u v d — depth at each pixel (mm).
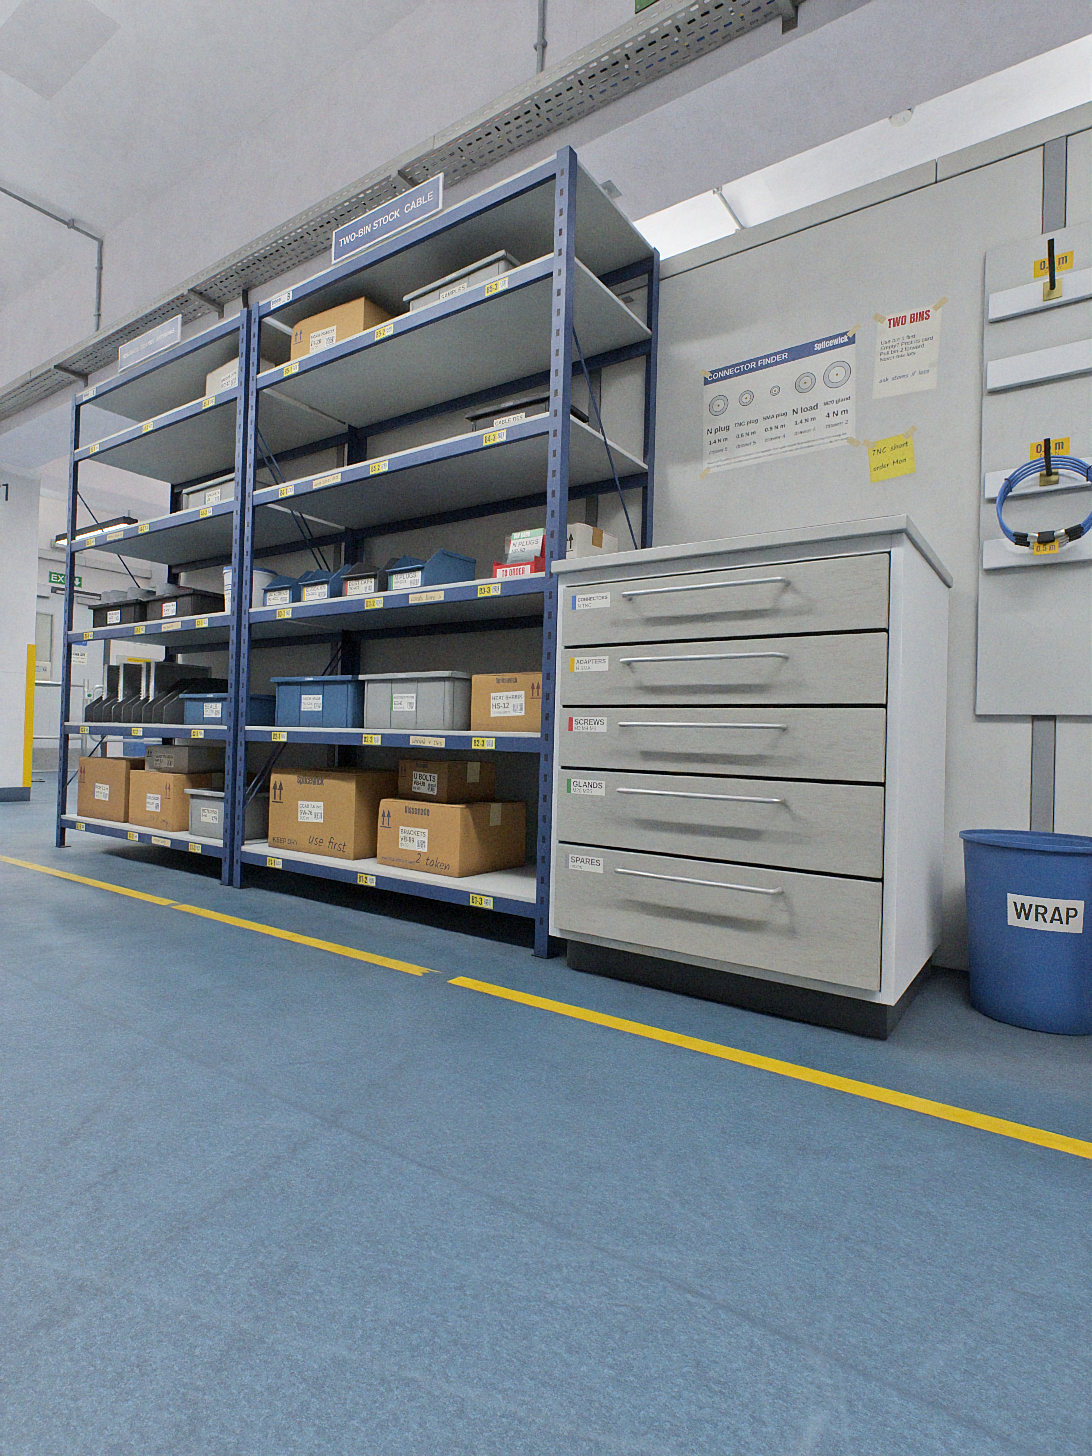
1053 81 2956
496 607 2379
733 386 2185
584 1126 1062
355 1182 914
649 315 2313
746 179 3513
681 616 1592
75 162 3523
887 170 3434
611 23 2261
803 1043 1381
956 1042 1405
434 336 2313
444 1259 784
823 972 1410
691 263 2272
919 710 1523
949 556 1863
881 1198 912
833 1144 1032
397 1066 1238
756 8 1950
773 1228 849
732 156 2333
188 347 2871
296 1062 1242
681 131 2243
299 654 3283
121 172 3579
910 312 1922
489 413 2179
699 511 2241
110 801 3221
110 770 3226
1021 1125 1098
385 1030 1387
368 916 2251
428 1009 1499
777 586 1478
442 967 1774
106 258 4019
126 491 6038
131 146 3417
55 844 3449
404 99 2757
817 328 2059
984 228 1838
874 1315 723
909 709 1434
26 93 3146
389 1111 1089
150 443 3247
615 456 2169
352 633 3011
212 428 3067
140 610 3211
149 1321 691
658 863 1607
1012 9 1847
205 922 2128
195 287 3242
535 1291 742
